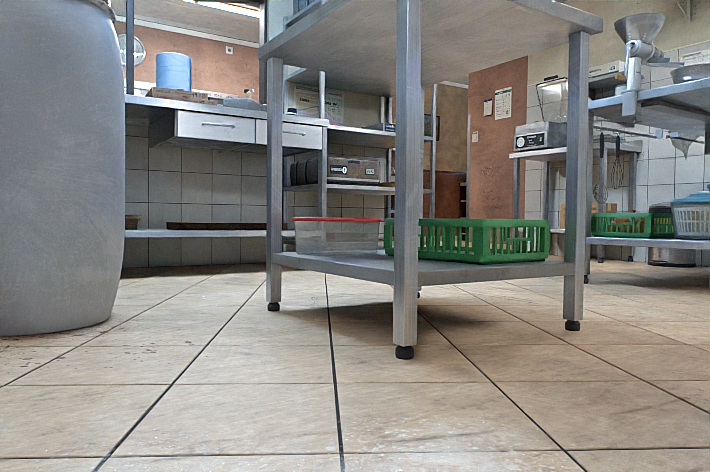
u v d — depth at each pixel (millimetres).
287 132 2999
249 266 3451
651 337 1447
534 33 1513
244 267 3377
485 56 1729
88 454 699
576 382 1035
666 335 1475
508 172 5348
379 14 1385
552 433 785
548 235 1554
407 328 1185
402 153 1177
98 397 920
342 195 4062
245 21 5696
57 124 1375
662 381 1047
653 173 4142
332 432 780
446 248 1862
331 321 1627
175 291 2249
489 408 887
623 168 4344
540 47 1634
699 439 769
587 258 2682
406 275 1179
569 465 682
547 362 1179
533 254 1512
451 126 8139
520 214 5227
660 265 3784
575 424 821
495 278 1338
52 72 1363
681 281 2837
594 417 851
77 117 1412
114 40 1558
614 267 3672
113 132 1530
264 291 2278
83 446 724
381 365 1141
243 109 2890
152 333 1431
